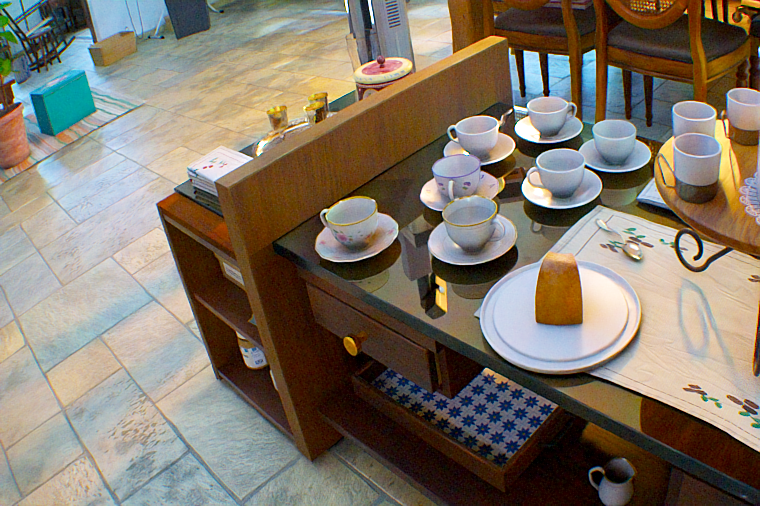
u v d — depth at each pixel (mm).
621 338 827
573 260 851
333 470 1430
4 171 3801
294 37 4749
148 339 1964
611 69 3108
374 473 1403
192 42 5496
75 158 3606
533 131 1385
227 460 1503
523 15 2370
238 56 4638
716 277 892
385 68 1567
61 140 3992
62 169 3504
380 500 1342
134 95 4451
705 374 751
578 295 839
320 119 1489
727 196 694
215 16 6336
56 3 8369
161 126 3675
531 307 908
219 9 6655
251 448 1524
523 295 933
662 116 2577
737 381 726
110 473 1515
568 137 1309
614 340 823
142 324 2037
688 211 686
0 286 2478
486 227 1025
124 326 2047
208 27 5796
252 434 1563
